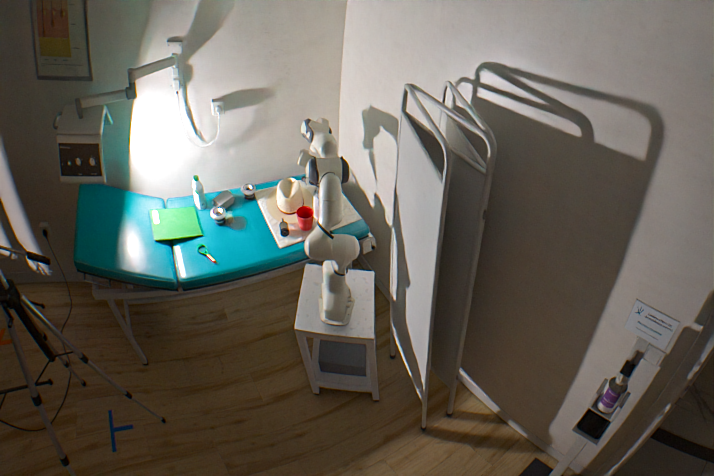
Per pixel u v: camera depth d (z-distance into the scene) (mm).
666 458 1127
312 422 1007
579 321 1173
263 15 1815
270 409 941
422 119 1741
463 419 1351
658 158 1041
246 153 1806
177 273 954
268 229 1540
